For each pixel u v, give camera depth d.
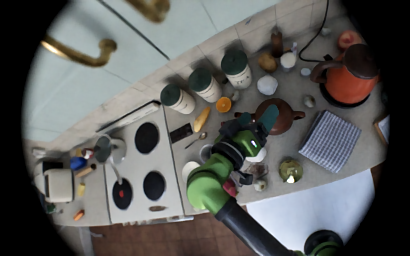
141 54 0.200
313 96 0.596
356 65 0.390
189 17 0.169
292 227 0.638
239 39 0.619
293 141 0.597
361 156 0.489
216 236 1.493
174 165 0.794
